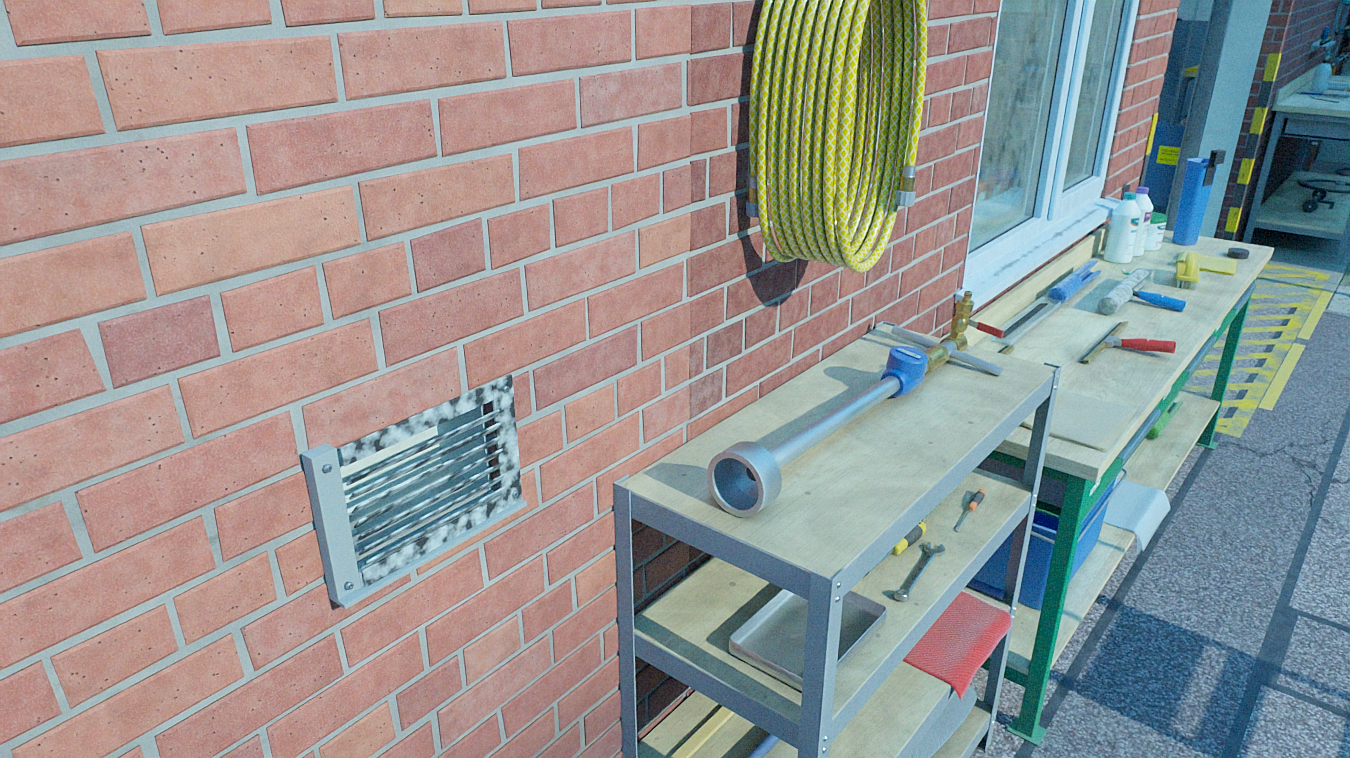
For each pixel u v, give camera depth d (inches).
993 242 103.74
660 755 67.99
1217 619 107.72
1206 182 129.05
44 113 29.76
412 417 43.34
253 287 36.73
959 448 62.53
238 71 34.11
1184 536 122.76
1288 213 238.46
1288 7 207.55
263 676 42.00
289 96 35.82
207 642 39.50
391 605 46.81
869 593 66.10
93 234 31.95
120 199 32.15
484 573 51.76
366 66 38.00
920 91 60.53
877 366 74.67
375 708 48.03
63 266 31.34
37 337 31.45
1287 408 156.25
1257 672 99.89
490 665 53.97
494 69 42.97
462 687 52.86
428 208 42.19
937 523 74.03
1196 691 97.40
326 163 37.75
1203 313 109.02
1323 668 100.41
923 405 68.36
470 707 53.56
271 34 34.84
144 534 36.13
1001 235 106.12
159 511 36.18
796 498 56.98
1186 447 128.46
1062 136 109.88
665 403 60.65
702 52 54.45
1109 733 92.28
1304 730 92.54
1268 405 157.20
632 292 55.02
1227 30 216.06
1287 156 269.67
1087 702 96.05
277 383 38.66
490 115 43.51
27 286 30.68
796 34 54.93
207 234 34.77
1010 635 85.35
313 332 39.52
